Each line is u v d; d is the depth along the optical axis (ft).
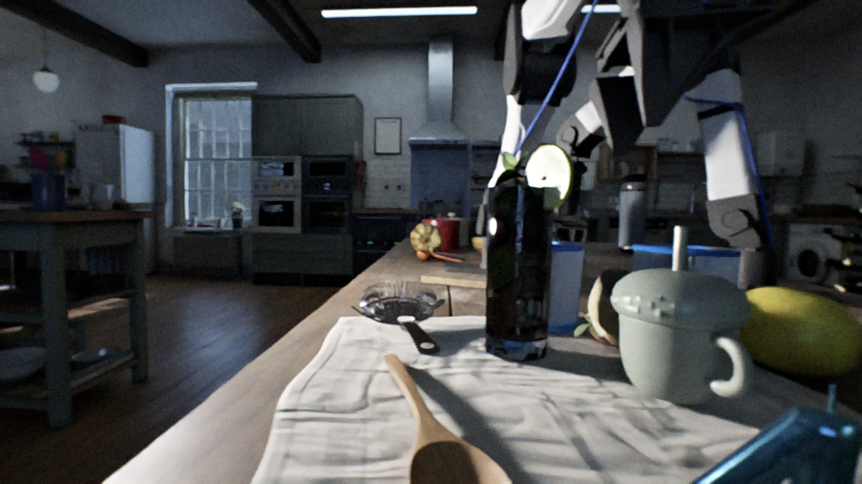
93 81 18.459
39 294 6.534
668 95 1.025
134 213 6.877
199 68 17.995
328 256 15.882
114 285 6.757
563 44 1.975
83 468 4.859
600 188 16.855
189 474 0.705
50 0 13.520
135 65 17.885
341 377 1.120
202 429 0.850
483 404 0.977
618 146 1.198
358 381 1.097
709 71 2.141
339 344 1.383
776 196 16.271
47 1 13.413
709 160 2.183
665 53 1.031
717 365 0.902
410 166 17.454
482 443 0.812
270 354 1.291
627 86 1.247
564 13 1.754
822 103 15.243
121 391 6.897
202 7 14.145
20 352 6.459
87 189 16.573
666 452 0.785
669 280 0.939
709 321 0.873
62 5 13.964
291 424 0.869
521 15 1.977
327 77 17.540
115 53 16.462
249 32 16.233
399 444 0.806
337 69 17.481
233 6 14.070
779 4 11.992
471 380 1.113
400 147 17.411
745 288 2.049
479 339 1.457
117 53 16.502
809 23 14.322
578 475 0.715
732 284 0.933
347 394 1.020
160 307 12.563
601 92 1.245
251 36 16.624
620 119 1.219
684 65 1.035
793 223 14.173
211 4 13.929
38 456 5.060
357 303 1.992
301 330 1.546
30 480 4.616
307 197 15.944
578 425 0.884
